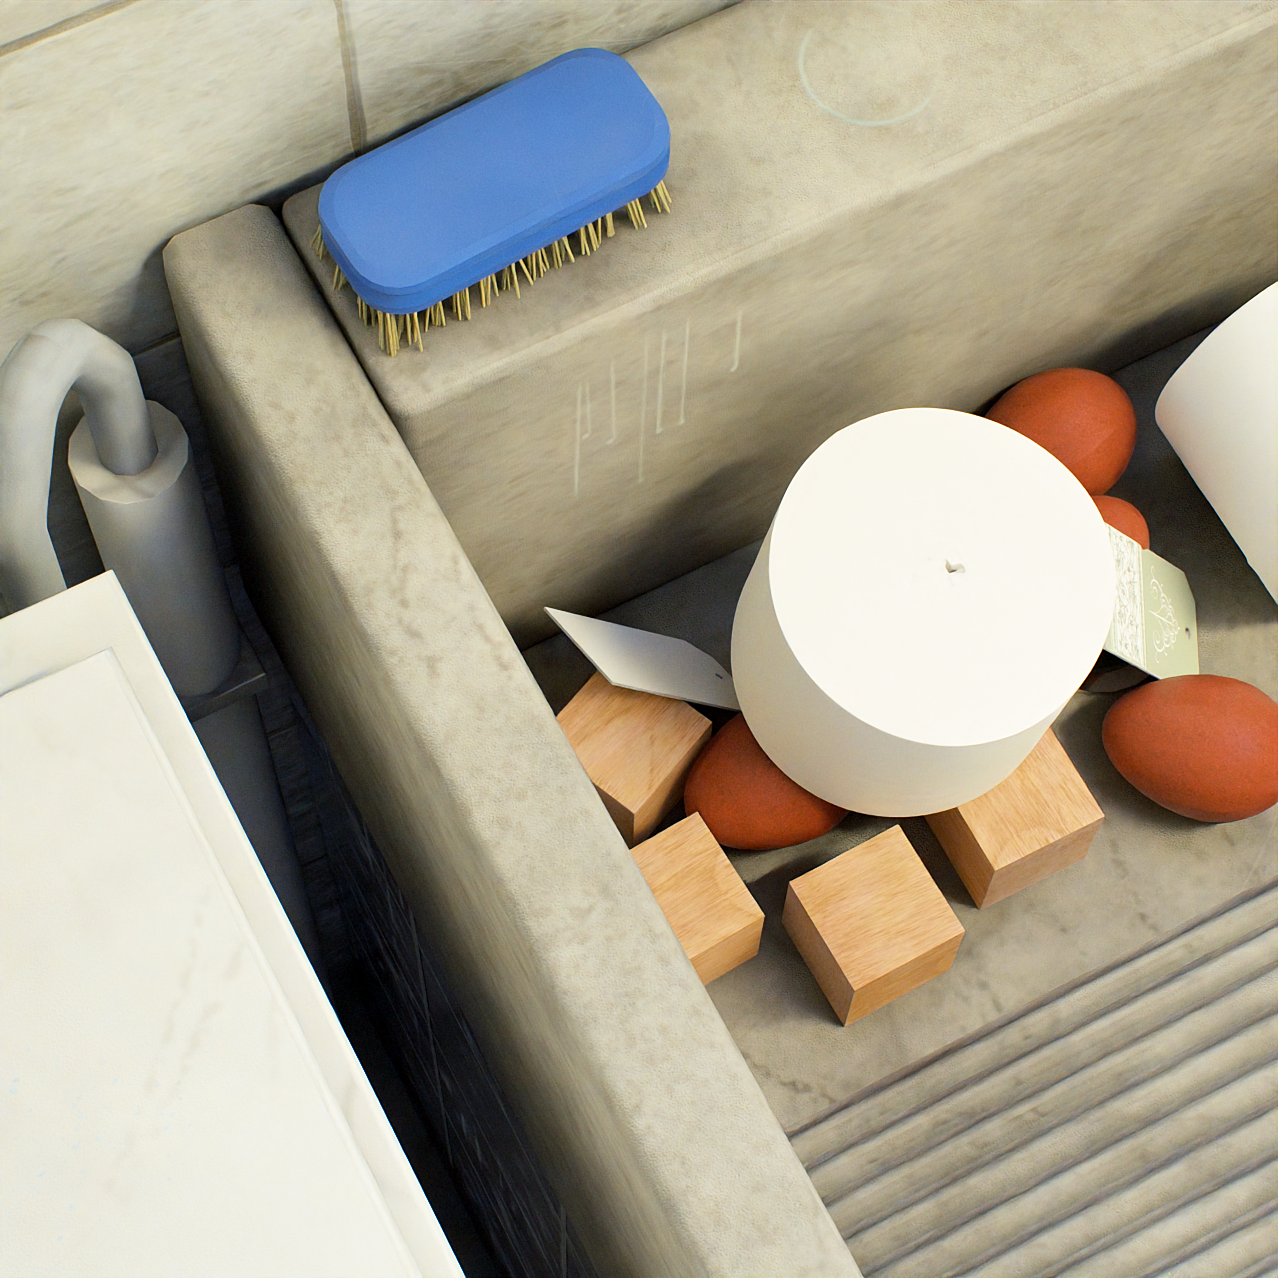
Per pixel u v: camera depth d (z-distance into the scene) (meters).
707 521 1.238
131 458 1.075
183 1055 0.857
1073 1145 1.107
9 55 0.924
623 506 1.182
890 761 1.111
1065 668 1.101
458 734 0.974
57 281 1.041
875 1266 1.088
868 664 1.093
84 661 0.905
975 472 1.124
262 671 1.257
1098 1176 1.086
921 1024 1.197
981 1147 1.123
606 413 1.101
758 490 1.236
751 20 1.088
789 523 1.108
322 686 1.174
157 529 1.106
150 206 1.030
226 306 1.036
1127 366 1.319
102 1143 0.846
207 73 0.980
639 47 1.085
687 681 1.214
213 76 0.983
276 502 1.044
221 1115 0.850
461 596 0.994
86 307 1.064
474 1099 1.463
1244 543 1.224
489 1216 1.692
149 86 0.971
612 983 0.942
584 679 1.253
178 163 1.016
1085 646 1.105
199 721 1.277
